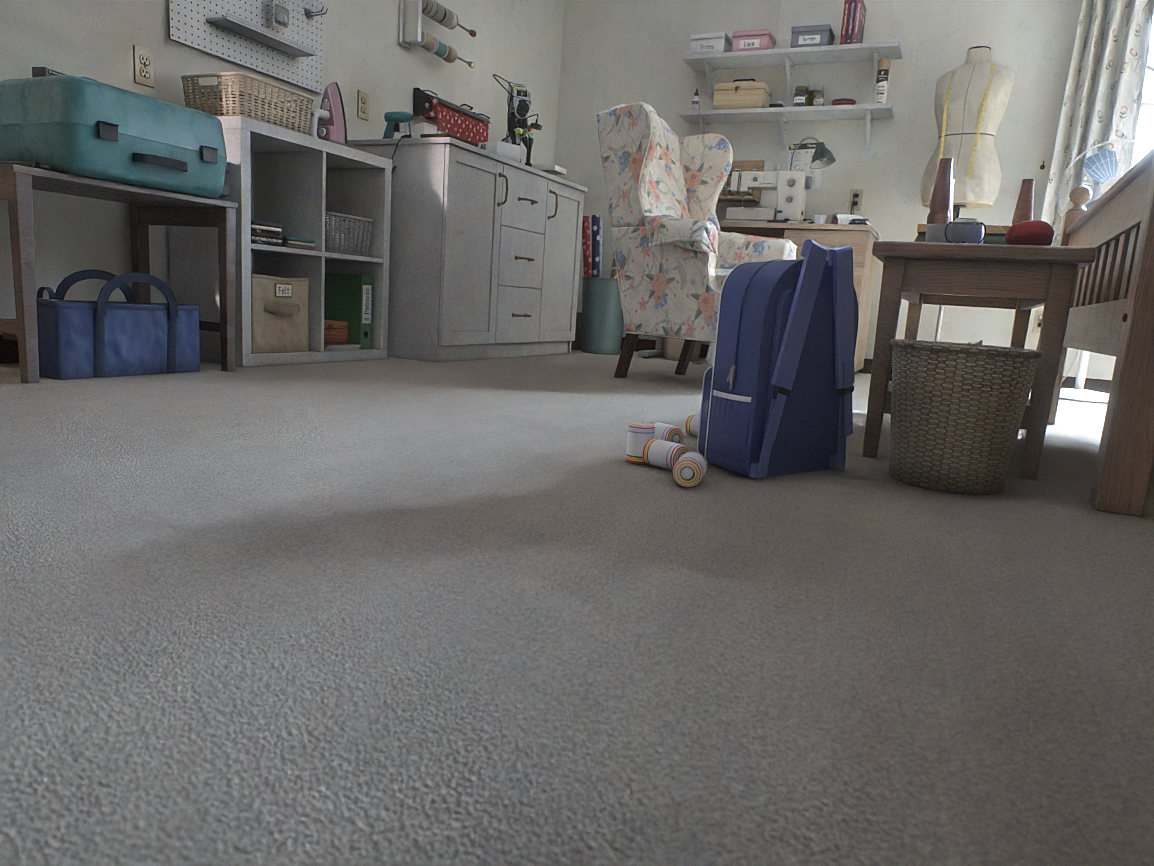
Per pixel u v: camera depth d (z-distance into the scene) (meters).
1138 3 3.648
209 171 2.289
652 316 3.035
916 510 1.284
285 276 3.021
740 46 4.383
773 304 1.386
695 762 0.528
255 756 0.501
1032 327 4.150
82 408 1.683
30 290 1.947
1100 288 1.875
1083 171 3.841
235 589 0.766
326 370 2.738
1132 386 1.326
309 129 3.128
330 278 3.261
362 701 0.576
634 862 0.429
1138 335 1.313
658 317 3.013
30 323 1.958
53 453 1.265
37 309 2.055
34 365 1.980
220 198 2.615
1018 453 1.955
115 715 0.536
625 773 0.510
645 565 0.920
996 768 0.546
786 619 0.787
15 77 2.268
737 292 1.440
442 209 3.239
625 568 0.905
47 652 0.616
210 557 0.848
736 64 4.536
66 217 2.447
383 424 1.742
